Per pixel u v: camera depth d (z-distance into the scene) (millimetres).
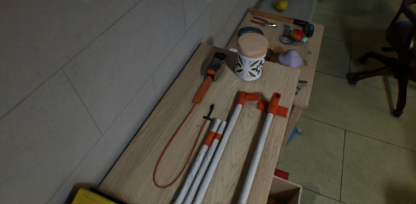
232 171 685
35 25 366
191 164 695
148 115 803
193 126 776
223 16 1244
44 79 407
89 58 486
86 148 562
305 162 1789
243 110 822
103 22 491
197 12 918
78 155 544
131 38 592
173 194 640
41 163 455
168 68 834
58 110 454
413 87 2308
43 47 388
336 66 2462
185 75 918
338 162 1797
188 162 698
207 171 662
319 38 1556
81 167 566
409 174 1754
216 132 764
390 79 2367
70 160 525
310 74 1344
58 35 407
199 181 648
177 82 894
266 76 928
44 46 389
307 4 1987
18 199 432
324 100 2172
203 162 681
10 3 326
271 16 1666
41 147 444
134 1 561
